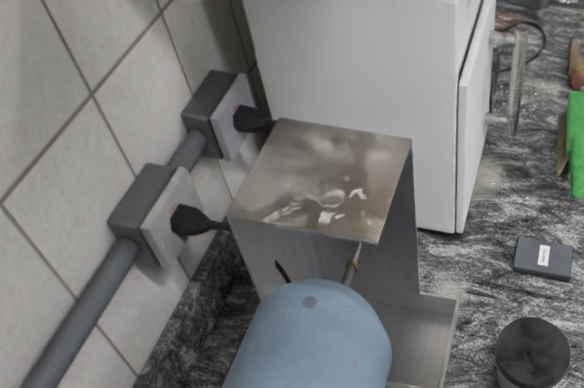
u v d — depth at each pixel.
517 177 0.998
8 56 0.465
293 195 0.565
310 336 0.516
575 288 0.874
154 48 0.632
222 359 0.788
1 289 0.491
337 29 0.680
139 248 0.618
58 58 0.512
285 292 0.544
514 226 0.937
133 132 0.620
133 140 0.622
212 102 0.704
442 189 0.838
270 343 0.511
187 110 0.694
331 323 0.530
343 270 0.807
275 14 0.681
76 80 0.535
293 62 0.725
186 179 0.645
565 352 0.738
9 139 0.477
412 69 0.701
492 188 0.982
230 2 0.763
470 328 0.829
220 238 0.807
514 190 0.981
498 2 1.298
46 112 0.508
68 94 0.528
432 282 0.871
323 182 0.576
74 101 0.536
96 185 0.579
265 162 0.589
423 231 0.925
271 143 0.604
